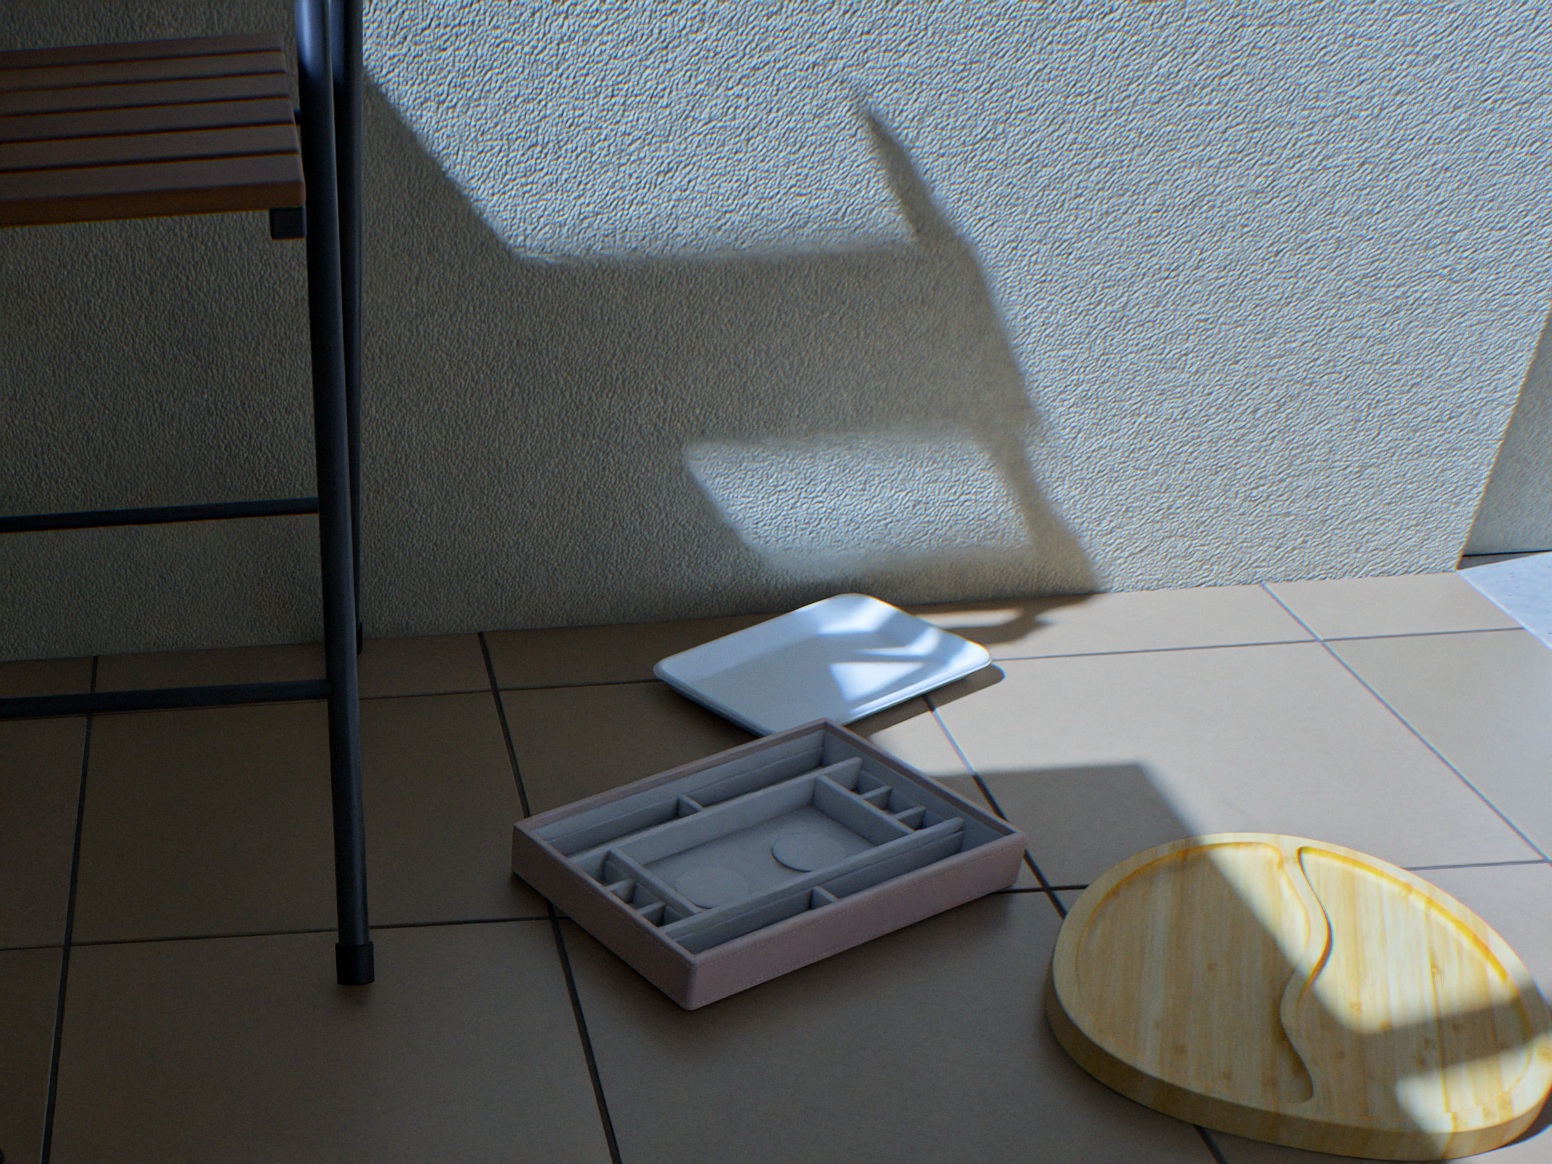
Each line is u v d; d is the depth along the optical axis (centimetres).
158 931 116.7
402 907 117.1
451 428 136.5
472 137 124.4
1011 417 136.5
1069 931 107.4
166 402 135.1
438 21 120.1
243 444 137.1
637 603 145.2
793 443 137.5
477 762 130.6
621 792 119.5
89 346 132.6
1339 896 109.6
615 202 127.0
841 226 128.1
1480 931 105.0
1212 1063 98.7
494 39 120.8
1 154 88.4
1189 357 133.9
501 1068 104.1
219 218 127.4
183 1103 103.4
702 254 129.2
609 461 138.2
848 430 137.0
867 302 131.3
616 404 135.6
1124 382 135.0
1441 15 120.5
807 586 144.5
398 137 124.3
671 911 111.5
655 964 107.9
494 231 128.1
